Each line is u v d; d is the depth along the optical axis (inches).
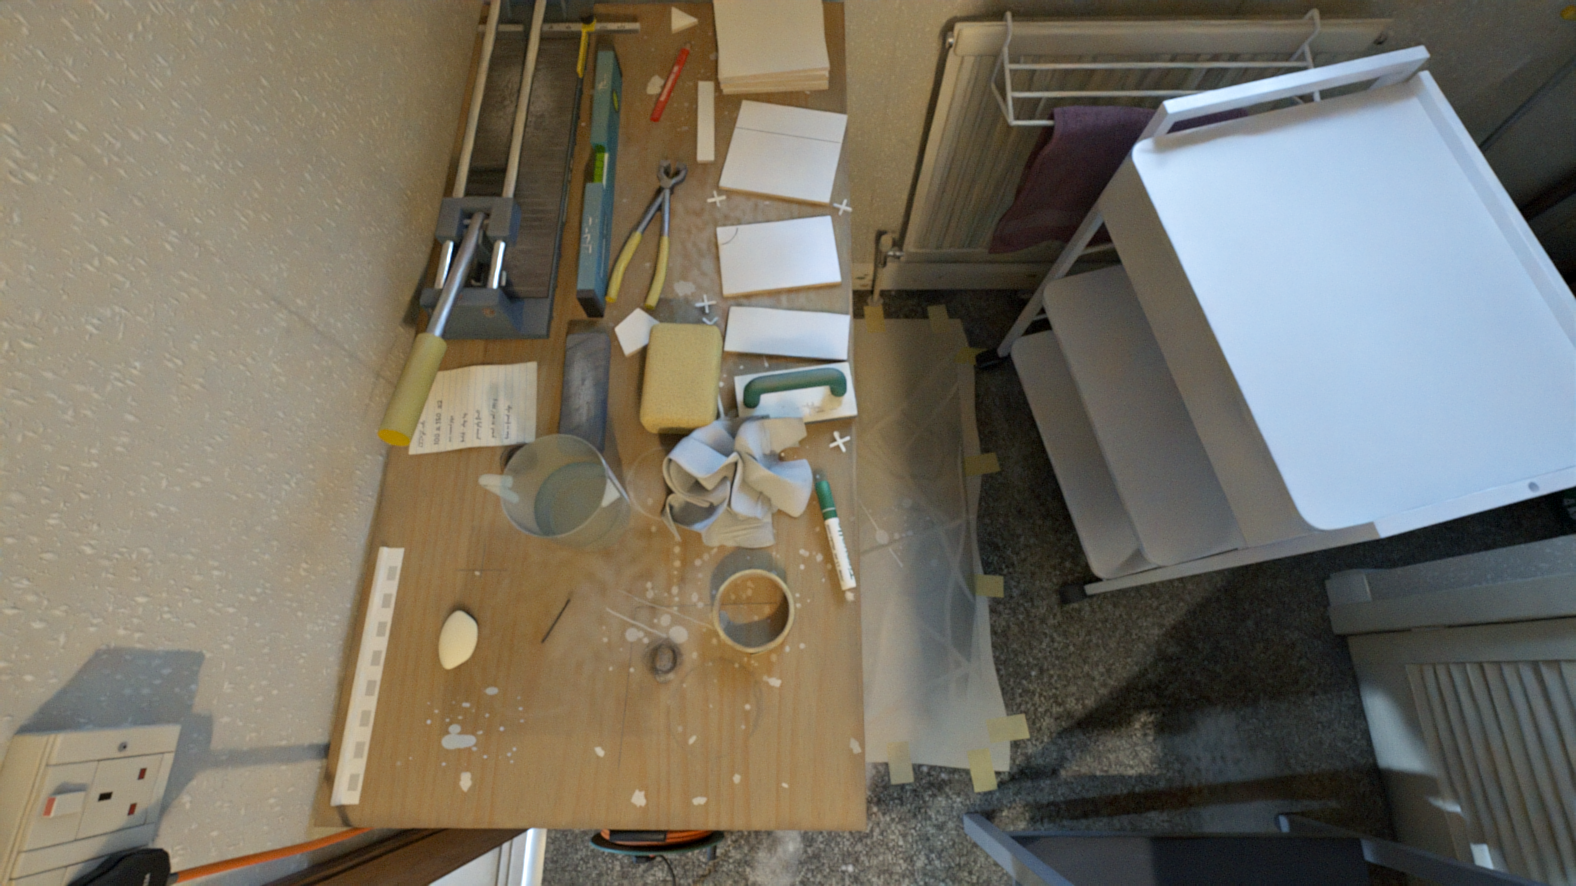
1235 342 32.68
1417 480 30.73
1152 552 44.09
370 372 30.02
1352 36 40.01
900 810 54.07
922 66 44.85
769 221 34.53
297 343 25.67
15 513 16.47
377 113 30.52
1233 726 55.71
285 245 25.08
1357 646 56.23
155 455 20.03
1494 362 32.35
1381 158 35.63
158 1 20.13
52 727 17.28
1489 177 34.49
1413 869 41.23
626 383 31.73
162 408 20.25
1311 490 30.61
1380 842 43.91
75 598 17.82
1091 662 57.49
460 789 26.29
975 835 49.39
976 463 63.18
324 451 27.12
